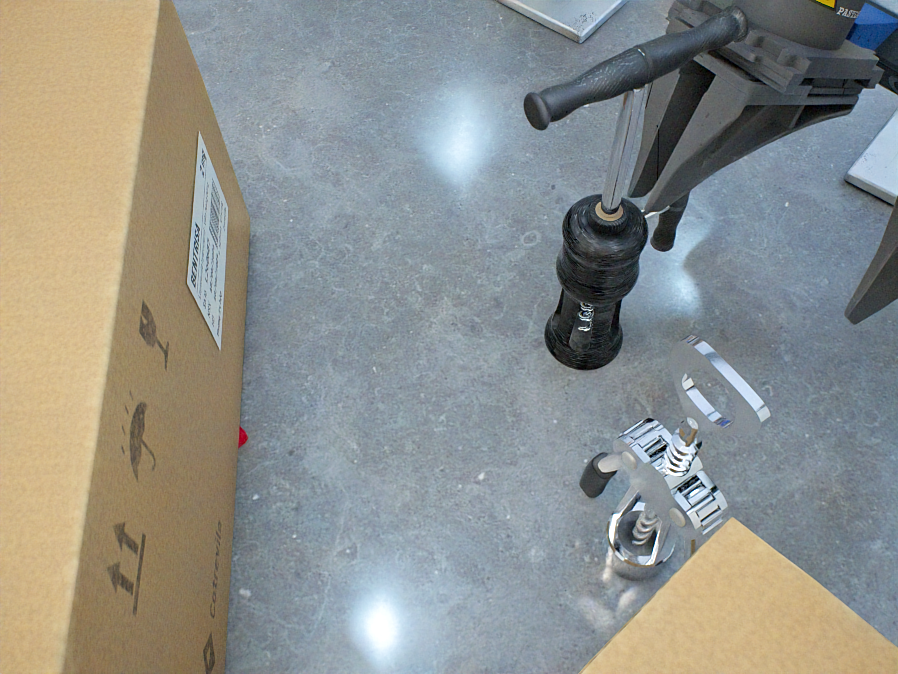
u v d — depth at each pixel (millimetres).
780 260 581
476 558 482
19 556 279
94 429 302
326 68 687
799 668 260
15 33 409
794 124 457
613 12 707
